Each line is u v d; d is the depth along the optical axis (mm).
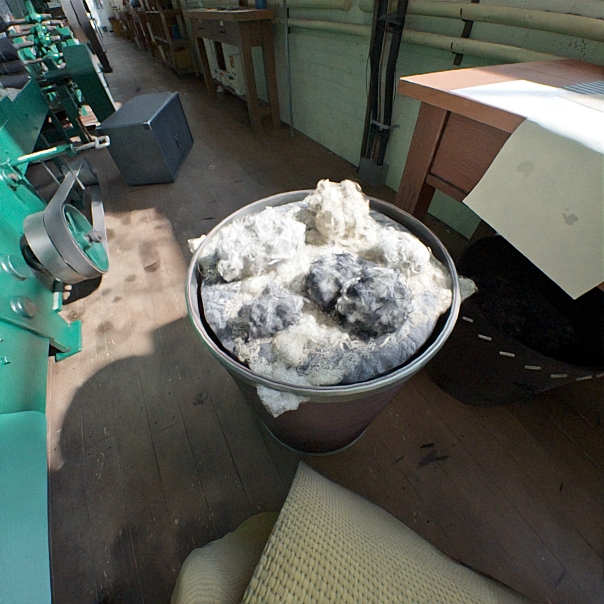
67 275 950
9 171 1000
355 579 227
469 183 463
